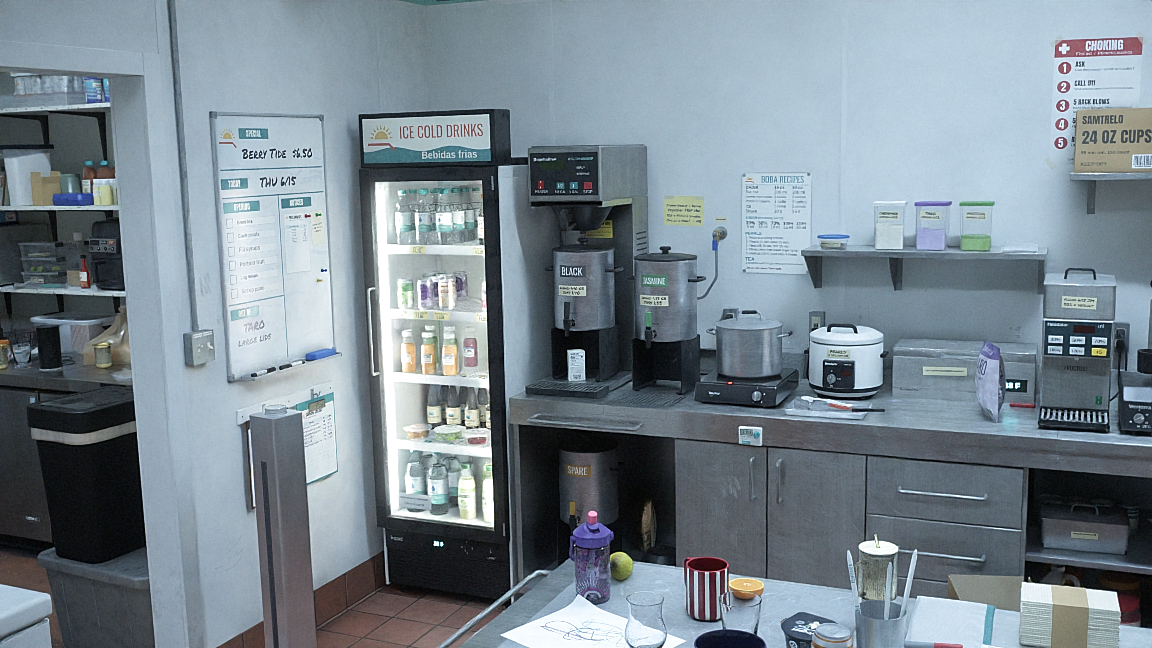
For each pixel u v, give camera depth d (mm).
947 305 4227
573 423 4096
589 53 4659
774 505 3890
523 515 4351
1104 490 4072
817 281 4410
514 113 4837
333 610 4493
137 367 3649
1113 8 3858
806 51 4301
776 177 4416
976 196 4129
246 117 3900
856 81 4242
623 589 2360
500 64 4830
